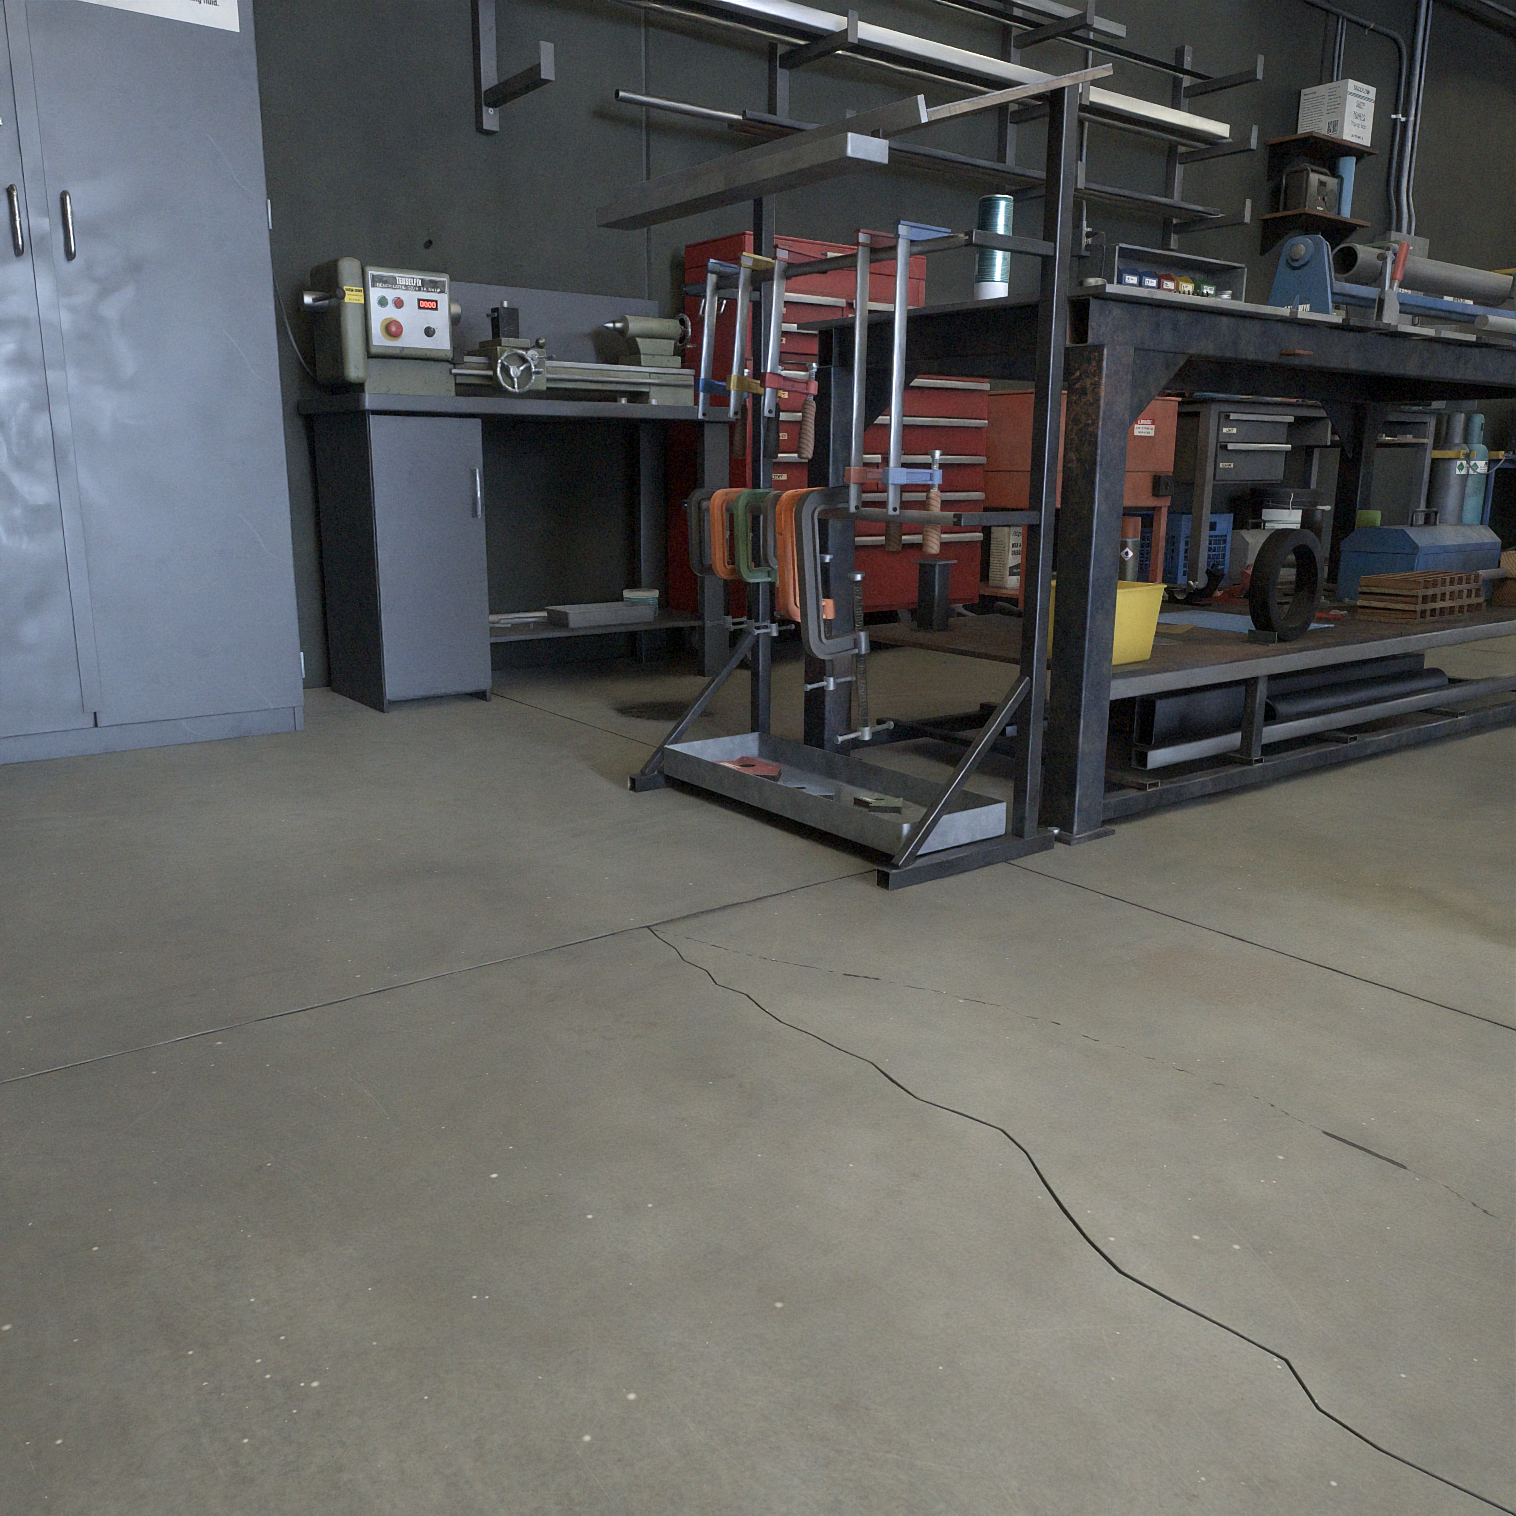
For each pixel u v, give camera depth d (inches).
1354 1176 46.57
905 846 78.21
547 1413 34.66
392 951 67.21
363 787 100.88
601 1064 54.78
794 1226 43.25
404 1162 47.01
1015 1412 34.83
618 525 164.22
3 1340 37.36
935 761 111.23
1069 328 82.71
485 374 135.09
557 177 150.77
